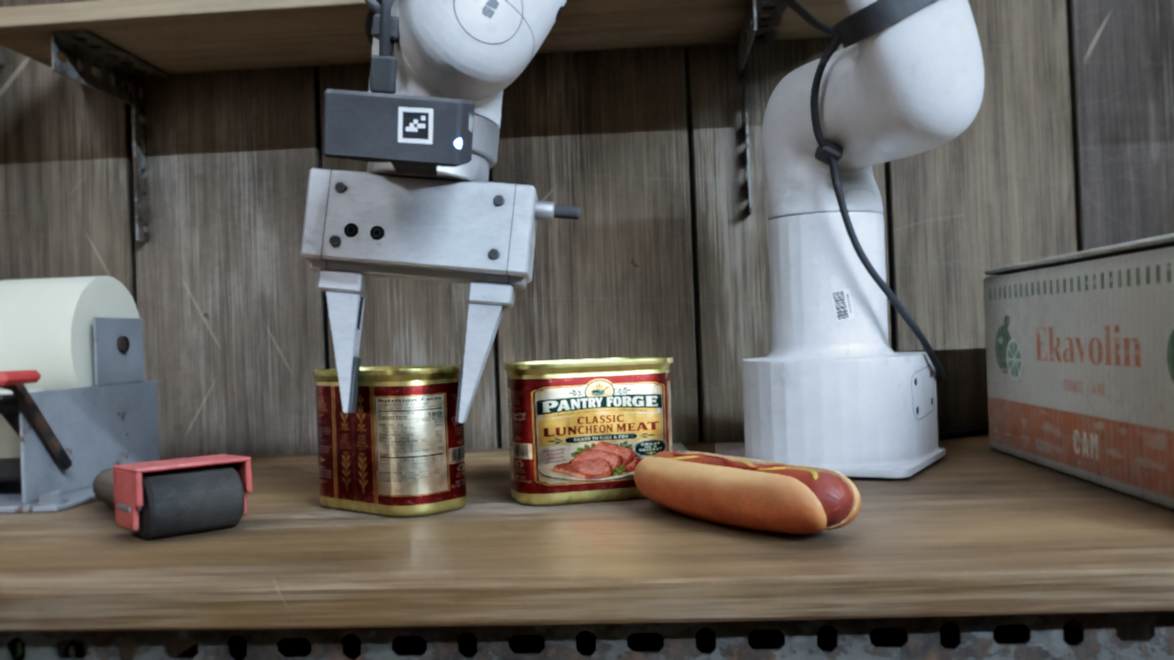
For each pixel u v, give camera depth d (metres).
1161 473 0.509
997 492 0.580
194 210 0.930
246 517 0.588
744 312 0.899
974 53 0.603
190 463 0.532
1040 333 0.665
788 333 0.695
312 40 0.847
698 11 0.808
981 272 0.886
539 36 0.541
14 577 0.447
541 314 0.910
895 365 0.664
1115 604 0.392
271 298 0.925
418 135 0.482
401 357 0.917
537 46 0.546
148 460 0.801
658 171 0.904
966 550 0.435
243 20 0.788
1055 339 0.640
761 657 0.417
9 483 0.749
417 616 0.410
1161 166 0.876
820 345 0.680
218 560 0.470
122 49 0.847
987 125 0.886
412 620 0.410
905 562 0.418
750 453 0.706
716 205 0.901
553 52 0.910
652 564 0.432
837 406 0.657
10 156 0.941
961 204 0.887
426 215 0.568
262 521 0.572
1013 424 0.721
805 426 0.663
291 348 0.924
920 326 0.889
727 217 0.900
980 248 0.886
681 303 0.902
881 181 0.892
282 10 0.768
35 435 0.654
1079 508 0.521
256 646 0.431
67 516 0.612
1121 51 0.878
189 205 0.930
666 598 0.403
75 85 0.938
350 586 0.413
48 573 0.453
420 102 0.479
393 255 0.566
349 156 0.486
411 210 0.568
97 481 0.630
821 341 0.680
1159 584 0.391
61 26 0.783
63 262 0.938
